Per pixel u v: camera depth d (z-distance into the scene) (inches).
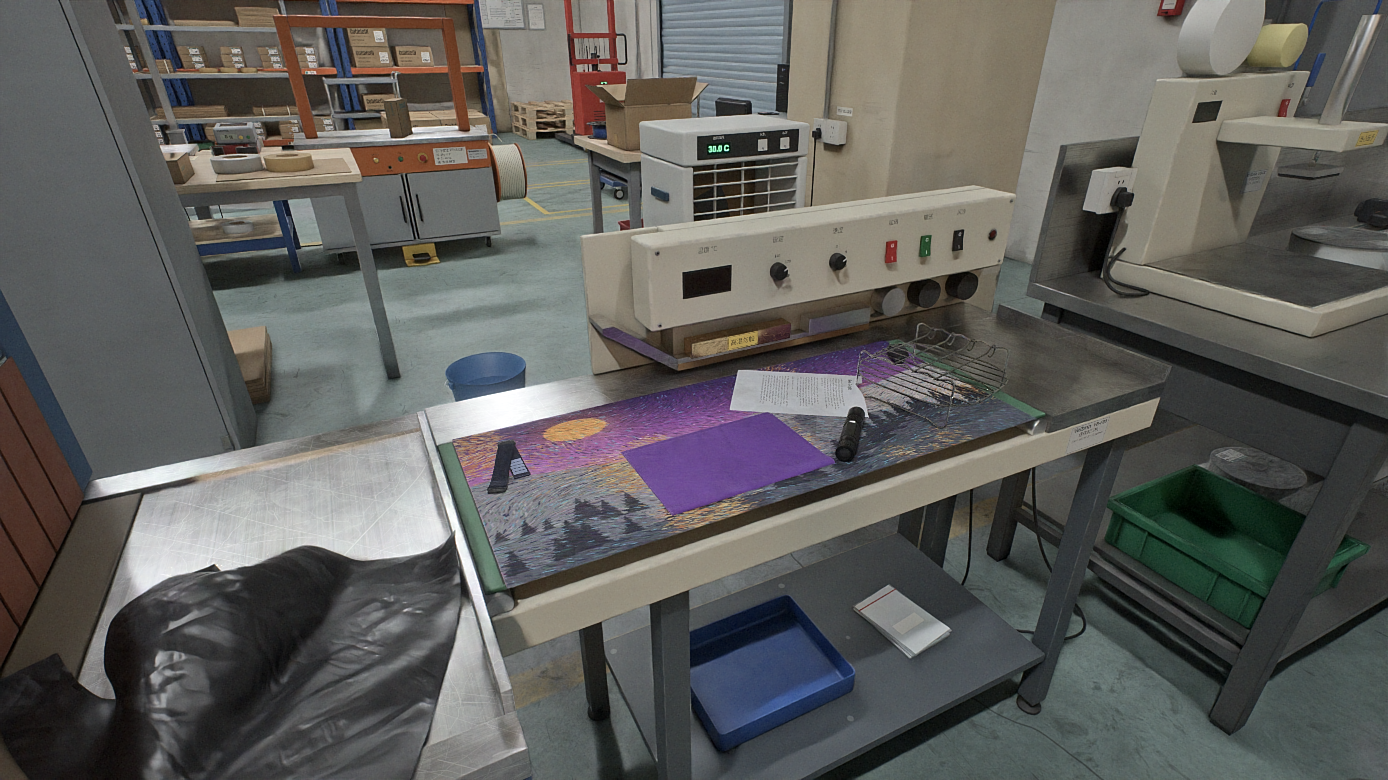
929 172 107.74
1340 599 61.06
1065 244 63.09
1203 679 63.15
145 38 171.01
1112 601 71.59
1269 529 66.02
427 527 32.68
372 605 27.96
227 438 89.88
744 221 45.91
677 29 308.15
